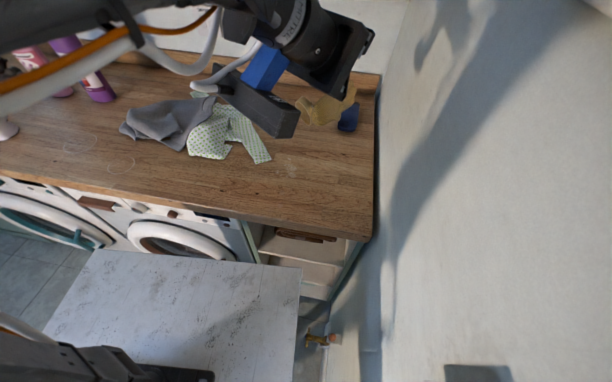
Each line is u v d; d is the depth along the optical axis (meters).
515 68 0.203
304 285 1.231
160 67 0.946
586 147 0.136
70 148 0.667
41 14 0.084
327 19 0.231
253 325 0.397
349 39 0.252
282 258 1.063
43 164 0.629
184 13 0.788
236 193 0.591
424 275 0.300
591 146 0.133
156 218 0.796
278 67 0.235
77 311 0.402
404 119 0.504
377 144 0.752
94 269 0.445
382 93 0.818
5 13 0.077
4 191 0.886
